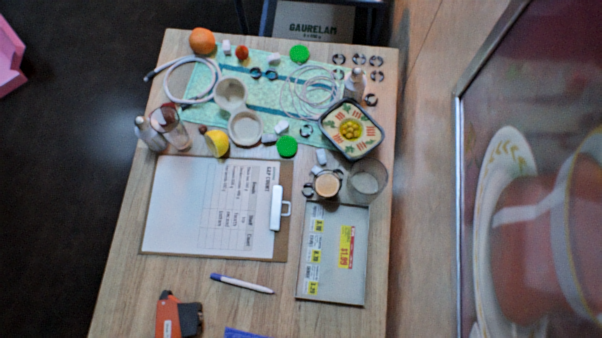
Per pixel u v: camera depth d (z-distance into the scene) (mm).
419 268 715
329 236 899
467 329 458
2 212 1838
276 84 1018
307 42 1059
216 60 1042
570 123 303
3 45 2002
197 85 1020
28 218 1827
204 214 920
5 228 1815
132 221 921
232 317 855
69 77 2045
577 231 283
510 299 367
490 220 425
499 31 439
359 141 927
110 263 893
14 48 1957
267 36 1876
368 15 1904
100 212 1830
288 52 1050
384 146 967
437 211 641
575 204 288
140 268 889
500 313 383
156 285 877
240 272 883
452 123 570
